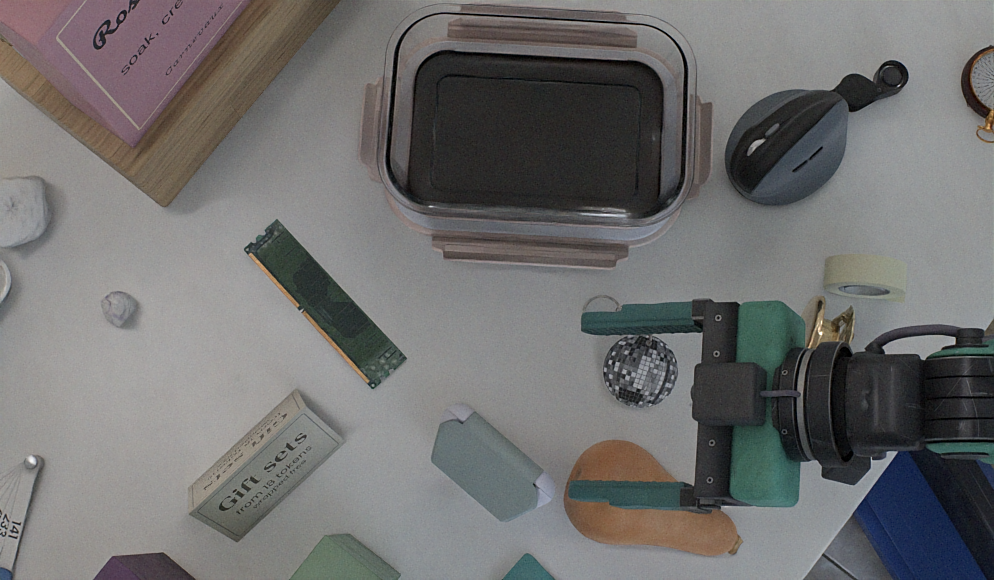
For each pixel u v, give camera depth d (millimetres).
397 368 904
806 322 863
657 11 949
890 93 930
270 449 835
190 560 881
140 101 802
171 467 892
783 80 941
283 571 880
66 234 919
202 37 823
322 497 889
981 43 947
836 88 925
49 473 890
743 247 920
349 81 939
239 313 910
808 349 737
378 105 924
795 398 709
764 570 882
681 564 883
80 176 926
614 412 900
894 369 691
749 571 882
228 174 927
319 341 907
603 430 898
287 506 888
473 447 787
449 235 919
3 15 652
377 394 901
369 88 919
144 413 898
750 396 705
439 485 891
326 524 886
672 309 777
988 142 927
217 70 846
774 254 919
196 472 891
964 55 946
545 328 910
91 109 774
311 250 918
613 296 914
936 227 923
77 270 915
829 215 924
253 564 881
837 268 874
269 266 913
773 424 717
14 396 899
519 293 914
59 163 928
